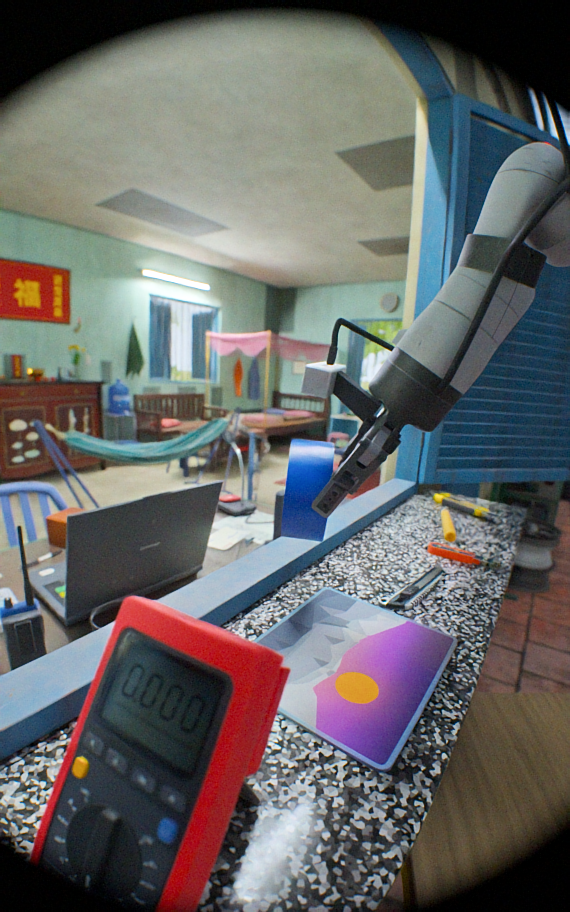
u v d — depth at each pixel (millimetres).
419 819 245
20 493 1231
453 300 313
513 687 1603
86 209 3758
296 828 239
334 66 1712
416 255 955
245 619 471
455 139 811
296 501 415
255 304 7027
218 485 857
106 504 3576
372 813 250
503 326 309
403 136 2313
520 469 1077
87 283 4543
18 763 262
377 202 3395
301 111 2142
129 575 780
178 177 3089
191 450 3682
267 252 5208
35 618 579
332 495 391
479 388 974
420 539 737
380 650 422
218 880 202
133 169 2934
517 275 286
